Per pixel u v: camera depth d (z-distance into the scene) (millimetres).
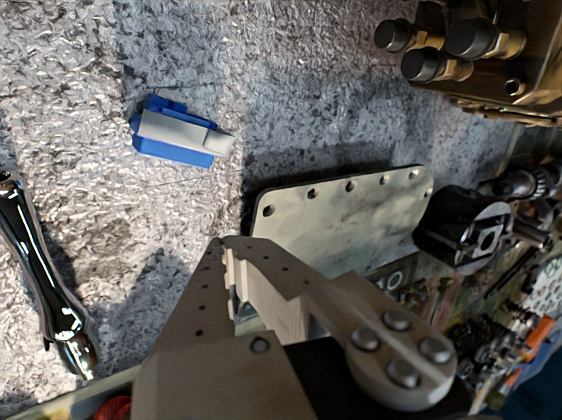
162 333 92
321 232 286
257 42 219
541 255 648
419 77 198
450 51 178
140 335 262
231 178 248
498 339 552
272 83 235
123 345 257
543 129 455
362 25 253
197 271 118
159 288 254
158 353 78
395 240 361
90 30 173
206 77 211
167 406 67
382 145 314
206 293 107
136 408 72
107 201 210
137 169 212
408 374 67
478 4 198
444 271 473
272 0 213
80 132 189
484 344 538
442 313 524
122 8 176
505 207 369
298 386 71
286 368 75
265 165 258
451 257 359
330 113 270
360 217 301
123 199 215
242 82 224
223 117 227
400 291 429
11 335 213
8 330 211
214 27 202
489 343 558
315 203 259
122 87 190
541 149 476
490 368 585
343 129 283
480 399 812
